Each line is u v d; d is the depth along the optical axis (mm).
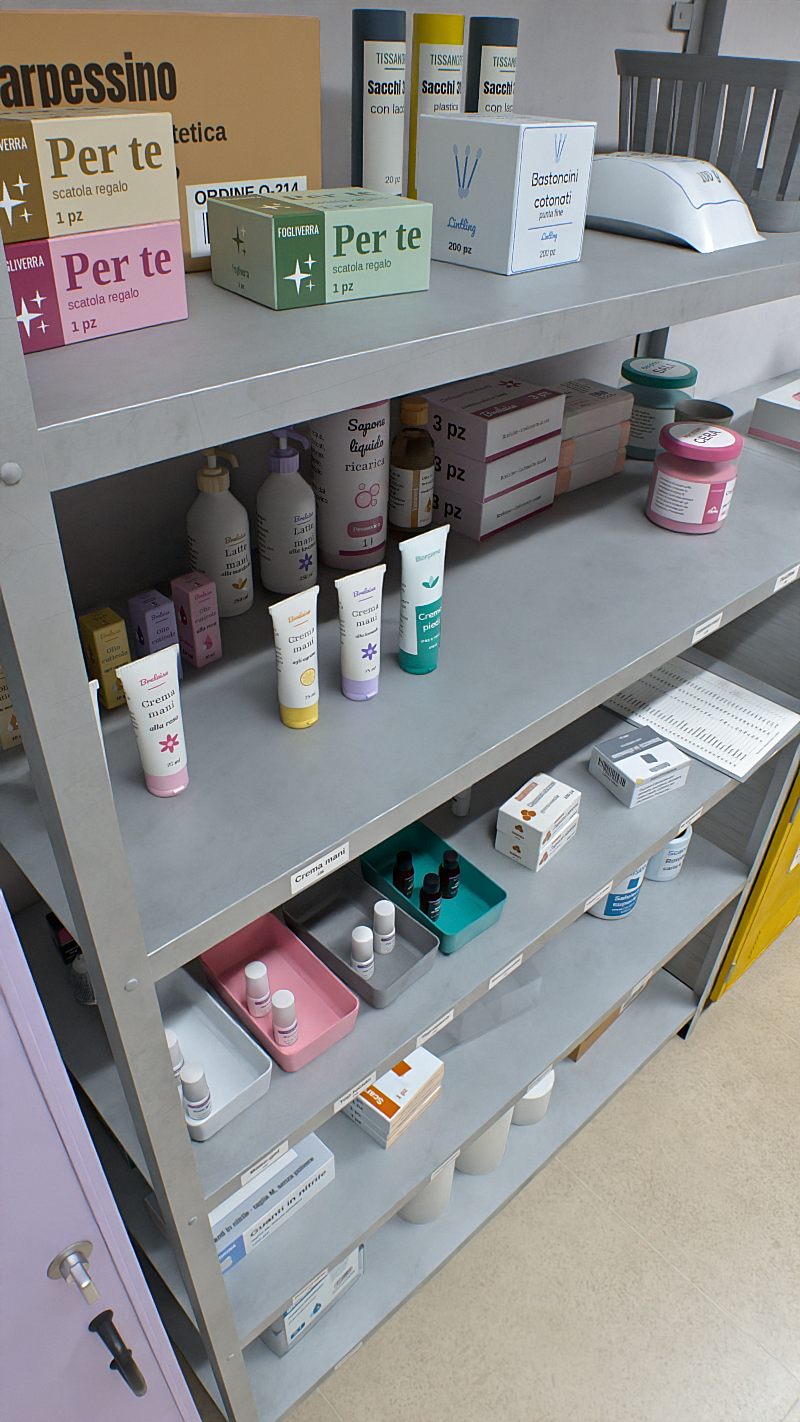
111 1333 665
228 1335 1016
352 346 504
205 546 902
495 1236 1649
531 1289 1575
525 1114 1675
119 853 544
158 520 978
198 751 780
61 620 443
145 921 632
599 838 1219
